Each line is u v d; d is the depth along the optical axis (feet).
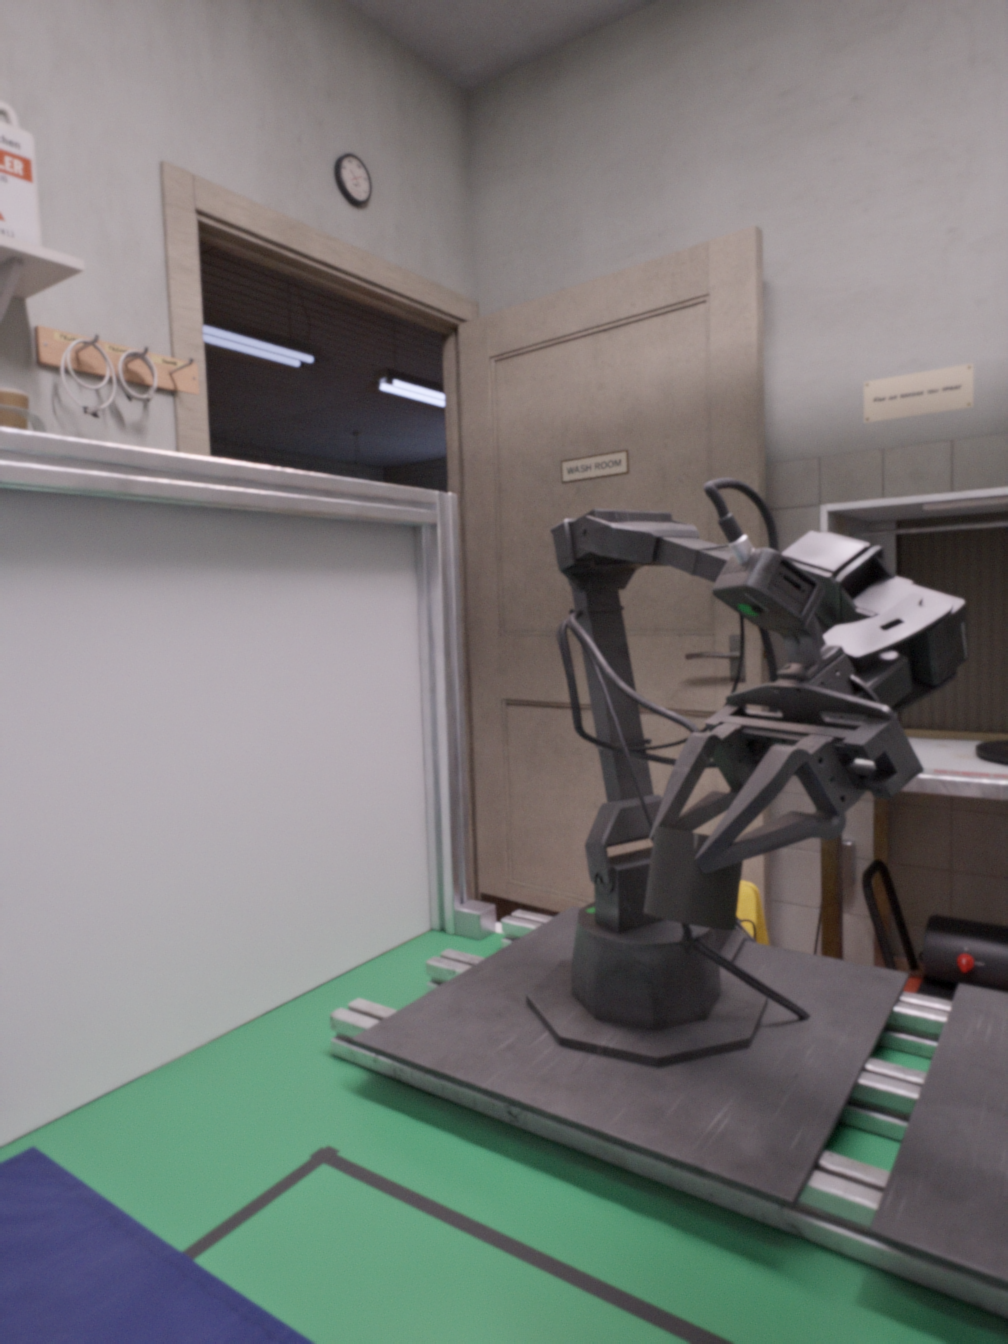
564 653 2.497
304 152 7.224
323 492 2.985
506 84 8.726
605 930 2.468
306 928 3.079
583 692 8.211
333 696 3.173
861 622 1.714
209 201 6.416
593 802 8.279
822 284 7.095
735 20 7.347
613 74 8.037
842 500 7.130
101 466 2.324
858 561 1.777
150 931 2.572
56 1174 2.106
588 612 2.593
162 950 2.606
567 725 8.417
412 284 8.271
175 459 2.475
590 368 7.939
